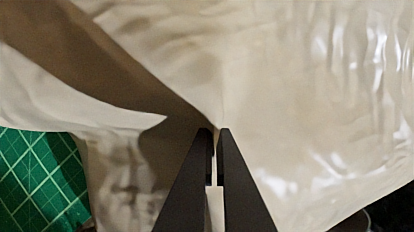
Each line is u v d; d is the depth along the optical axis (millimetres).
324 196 167
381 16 140
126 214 173
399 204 704
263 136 146
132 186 174
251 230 76
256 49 147
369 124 164
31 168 215
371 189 183
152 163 169
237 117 140
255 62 147
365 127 163
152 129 151
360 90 162
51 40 115
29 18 115
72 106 122
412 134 173
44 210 213
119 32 114
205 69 116
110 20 115
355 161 161
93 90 119
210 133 127
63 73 117
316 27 149
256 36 148
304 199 162
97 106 123
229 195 90
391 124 168
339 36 151
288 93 152
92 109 124
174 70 113
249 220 80
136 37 114
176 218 81
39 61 117
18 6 115
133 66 114
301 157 151
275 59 151
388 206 749
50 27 115
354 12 141
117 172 179
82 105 122
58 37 115
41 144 215
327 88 158
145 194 170
